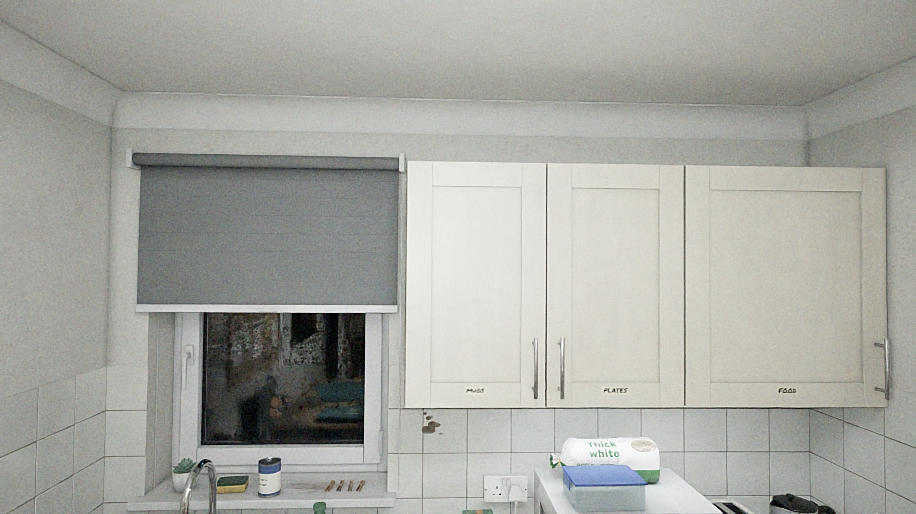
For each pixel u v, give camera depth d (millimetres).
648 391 1500
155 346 1803
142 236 1744
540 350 1489
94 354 1683
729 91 1634
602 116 1804
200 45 1322
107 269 1745
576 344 1501
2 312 1323
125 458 1744
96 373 1694
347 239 1772
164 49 1350
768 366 1524
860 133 1639
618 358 1506
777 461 1838
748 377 1521
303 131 1790
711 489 1826
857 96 1605
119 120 1758
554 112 1789
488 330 1491
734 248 1527
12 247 1352
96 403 1696
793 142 1863
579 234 1508
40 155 1445
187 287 1745
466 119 1797
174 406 1924
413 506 1781
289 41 1293
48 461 1488
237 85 1614
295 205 1770
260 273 1756
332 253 1768
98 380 1704
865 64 1416
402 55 1371
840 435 1708
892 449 1519
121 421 1746
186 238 1750
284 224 1766
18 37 1272
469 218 1495
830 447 1749
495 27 1207
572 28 1209
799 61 1396
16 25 1226
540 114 1793
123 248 1757
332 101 1730
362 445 1949
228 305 1742
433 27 1209
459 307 1489
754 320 1525
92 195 1665
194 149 1774
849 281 1539
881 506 1555
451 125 1804
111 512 1739
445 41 1284
